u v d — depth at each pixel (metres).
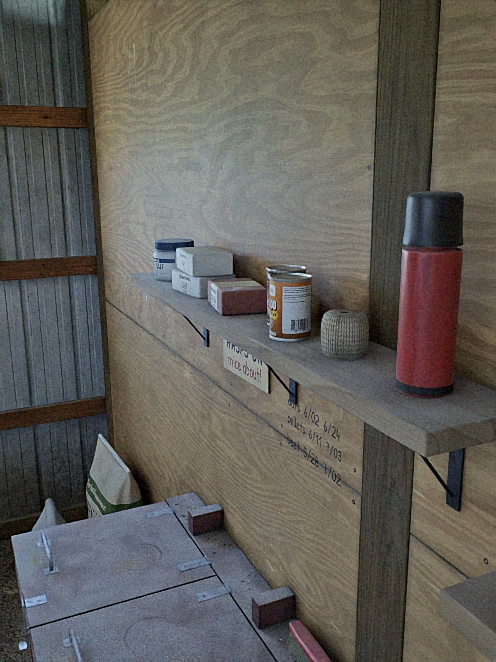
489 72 0.840
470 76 0.870
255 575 1.715
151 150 2.183
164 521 1.981
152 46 2.054
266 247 1.482
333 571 1.363
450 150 0.919
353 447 1.240
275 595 1.533
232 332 1.236
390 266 1.072
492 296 0.878
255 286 1.375
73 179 3.090
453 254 0.811
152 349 2.440
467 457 0.957
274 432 1.550
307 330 1.148
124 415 2.995
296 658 1.418
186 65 1.807
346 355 1.018
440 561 1.040
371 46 1.056
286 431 1.493
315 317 1.316
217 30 1.593
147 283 1.732
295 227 1.349
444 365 0.845
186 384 2.117
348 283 1.193
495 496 0.914
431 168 0.958
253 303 1.344
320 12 1.178
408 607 1.134
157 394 2.446
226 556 1.800
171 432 2.334
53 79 2.966
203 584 1.680
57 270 3.112
